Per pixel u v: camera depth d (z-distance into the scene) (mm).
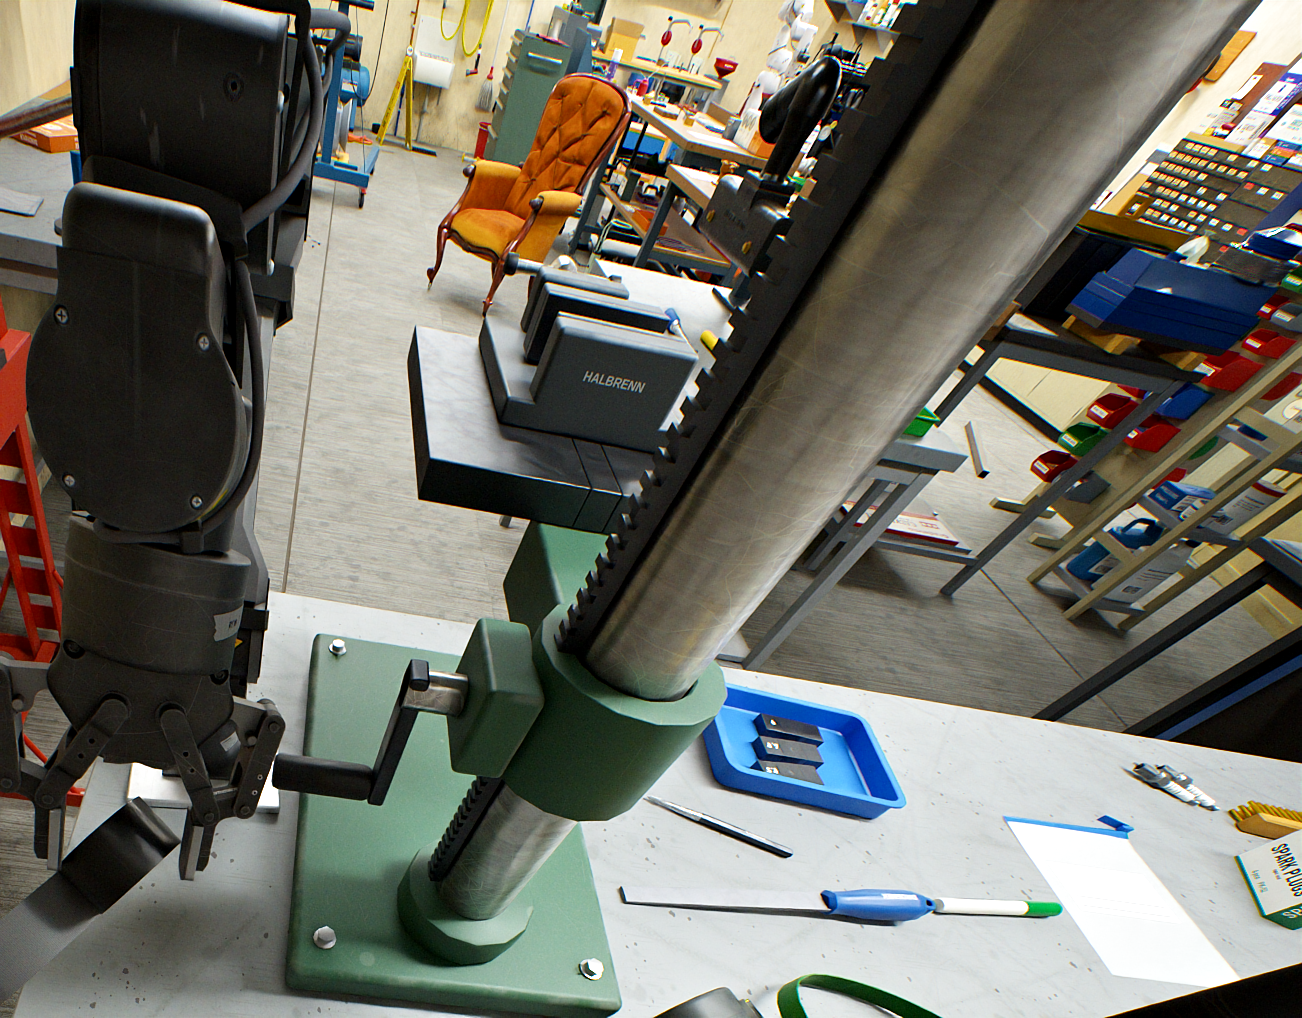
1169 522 2784
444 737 608
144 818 346
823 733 754
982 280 164
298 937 469
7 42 1752
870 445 198
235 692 507
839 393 188
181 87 176
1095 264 2263
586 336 336
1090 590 3057
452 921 454
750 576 234
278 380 3238
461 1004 485
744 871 619
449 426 360
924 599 2970
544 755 309
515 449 356
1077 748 824
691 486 227
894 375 182
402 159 6722
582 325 339
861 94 5204
